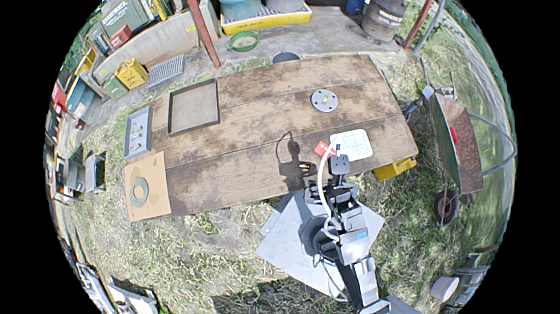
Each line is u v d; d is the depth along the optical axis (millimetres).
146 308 934
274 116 787
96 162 1502
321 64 876
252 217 1425
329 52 1925
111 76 1486
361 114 788
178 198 689
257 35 1917
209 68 1881
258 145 753
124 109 1783
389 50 1986
